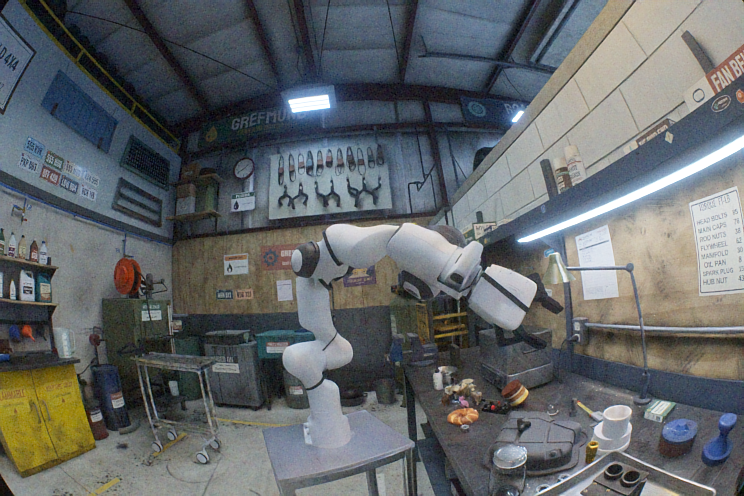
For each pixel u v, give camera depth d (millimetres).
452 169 4276
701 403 273
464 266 429
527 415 688
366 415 1060
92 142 1914
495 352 1121
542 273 1320
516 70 3889
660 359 513
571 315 1060
